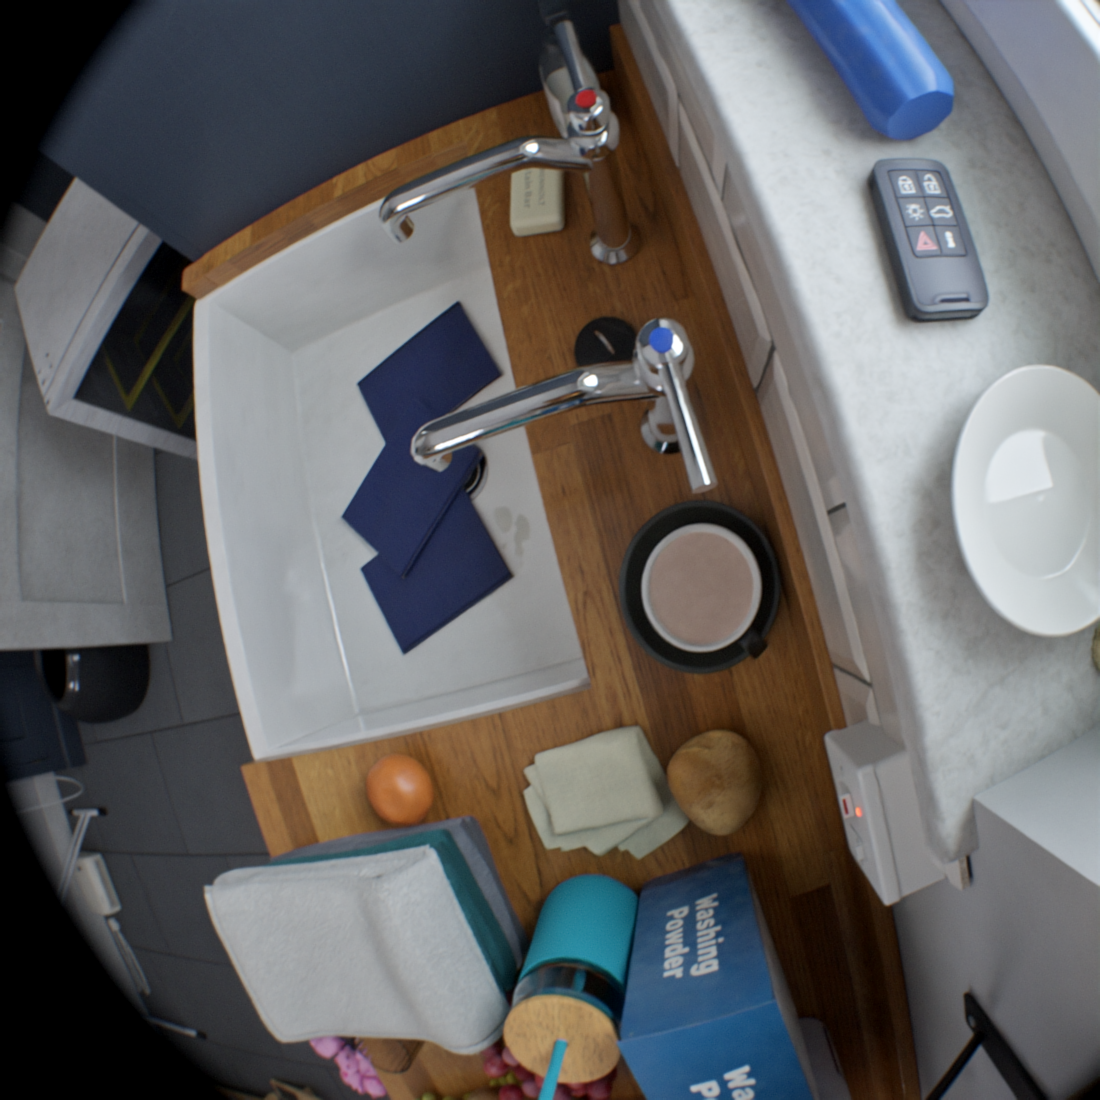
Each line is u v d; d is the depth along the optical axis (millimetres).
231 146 478
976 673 242
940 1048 326
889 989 422
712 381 558
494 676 801
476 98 582
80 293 686
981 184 267
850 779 318
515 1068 421
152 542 1472
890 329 260
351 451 844
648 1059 275
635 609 524
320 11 383
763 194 270
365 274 762
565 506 551
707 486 341
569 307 571
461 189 409
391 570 812
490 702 578
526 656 803
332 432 849
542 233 582
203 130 435
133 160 408
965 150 269
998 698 240
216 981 1347
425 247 761
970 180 267
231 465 655
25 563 924
